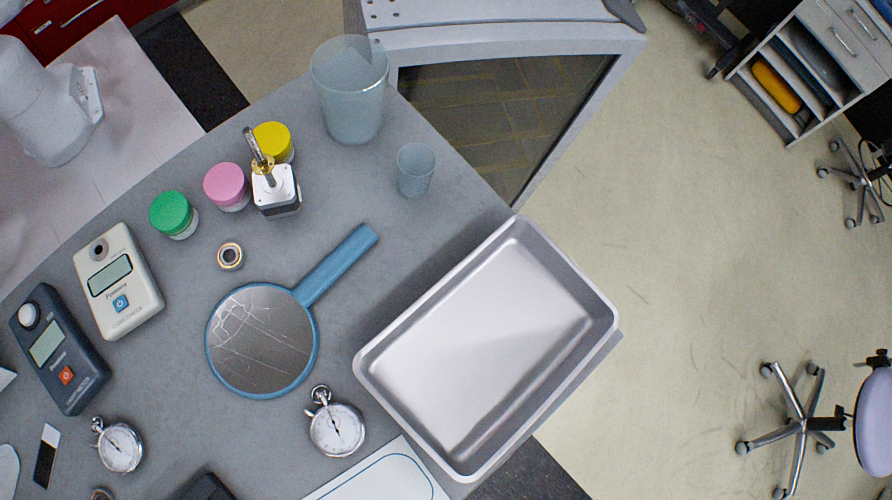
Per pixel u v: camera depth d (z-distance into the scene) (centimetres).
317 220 45.3
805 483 130.7
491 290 45.4
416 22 59.1
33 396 34.3
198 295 41.0
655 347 139.6
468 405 41.5
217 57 150.6
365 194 47.0
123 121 63.3
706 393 137.0
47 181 57.9
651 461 127.1
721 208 162.6
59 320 35.1
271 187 41.6
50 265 38.9
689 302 146.9
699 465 128.5
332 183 46.9
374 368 41.3
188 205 40.4
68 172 59.1
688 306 146.3
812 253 165.1
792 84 159.5
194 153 45.6
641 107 172.1
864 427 88.6
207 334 39.3
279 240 44.1
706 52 193.9
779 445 134.5
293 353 40.1
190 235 42.7
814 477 132.0
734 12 194.8
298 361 40.0
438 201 48.0
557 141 99.4
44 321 34.7
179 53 149.1
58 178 58.4
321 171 47.1
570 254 145.5
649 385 135.2
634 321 141.4
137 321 37.7
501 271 46.2
